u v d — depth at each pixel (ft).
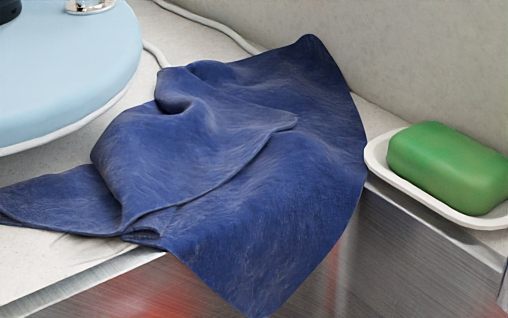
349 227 1.690
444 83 1.742
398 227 1.560
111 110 1.909
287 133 1.678
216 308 1.578
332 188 1.614
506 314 1.368
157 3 2.615
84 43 1.676
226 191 1.573
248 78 2.051
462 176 1.472
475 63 1.641
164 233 1.436
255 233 1.502
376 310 1.718
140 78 2.079
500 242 1.442
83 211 1.491
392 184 1.564
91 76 1.519
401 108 1.894
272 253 1.539
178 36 2.357
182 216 1.484
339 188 1.616
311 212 1.583
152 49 2.218
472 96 1.682
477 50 1.622
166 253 1.400
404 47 1.812
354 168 1.654
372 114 1.912
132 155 1.552
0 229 1.454
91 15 1.840
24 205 1.491
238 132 1.737
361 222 1.659
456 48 1.673
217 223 1.466
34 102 1.417
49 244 1.418
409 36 1.785
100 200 1.527
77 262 1.374
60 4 1.921
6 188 1.509
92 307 1.334
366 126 1.854
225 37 2.353
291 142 1.656
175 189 1.531
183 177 1.578
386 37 1.852
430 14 1.703
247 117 1.855
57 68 1.556
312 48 2.094
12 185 1.529
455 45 1.672
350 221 1.680
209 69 1.998
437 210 1.475
